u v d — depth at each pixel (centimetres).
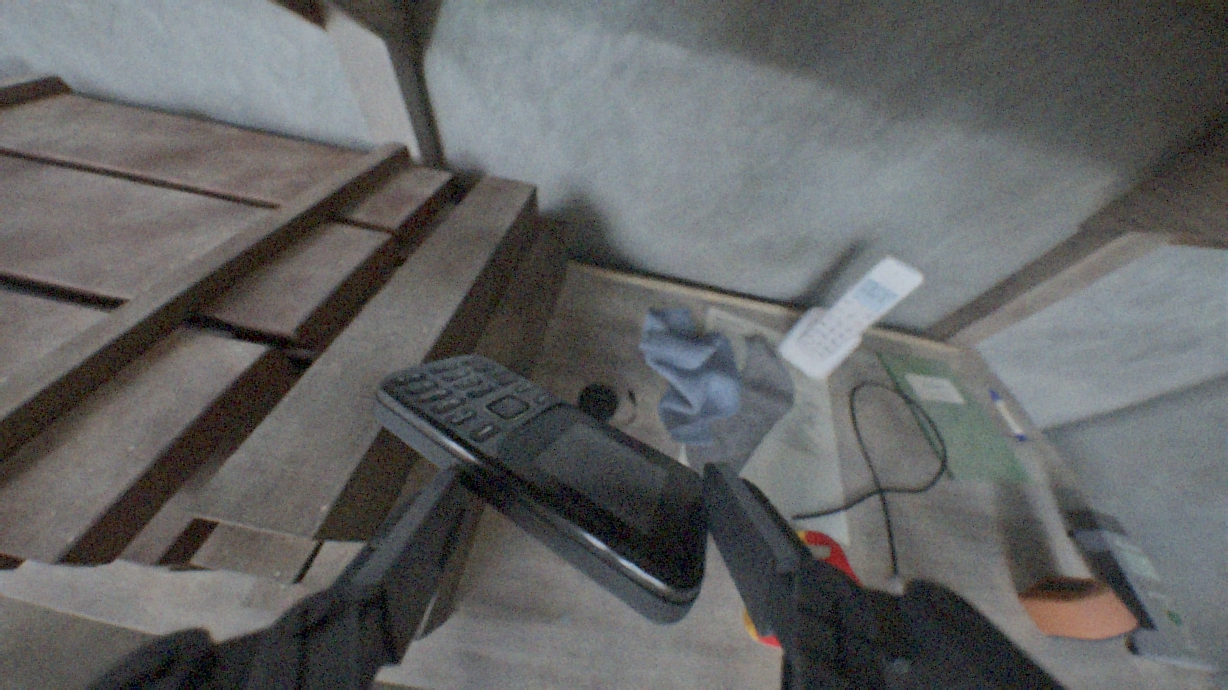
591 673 23.0
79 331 18.1
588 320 46.0
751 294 60.7
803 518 32.1
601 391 37.5
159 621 20.8
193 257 23.1
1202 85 28.3
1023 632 28.8
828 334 43.0
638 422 37.0
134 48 39.9
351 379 17.2
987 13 27.7
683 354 39.9
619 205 49.5
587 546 7.5
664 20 31.8
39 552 12.0
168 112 46.7
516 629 24.0
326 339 25.2
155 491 15.1
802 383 44.9
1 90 31.1
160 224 24.6
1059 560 33.9
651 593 6.9
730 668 24.4
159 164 29.4
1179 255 41.9
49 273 20.1
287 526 12.7
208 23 36.8
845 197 43.4
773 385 43.4
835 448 38.9
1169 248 41.4
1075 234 41.9
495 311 29.4
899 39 30.1
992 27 28.3
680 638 25.1
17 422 13.8
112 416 15.7
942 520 35.0
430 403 10.1
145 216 24.9
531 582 26.0
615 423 36.4
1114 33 27.0
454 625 23.5
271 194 29.2
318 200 27.1
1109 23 26.6
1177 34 26.1
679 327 46.1
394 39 32.9
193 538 17.0
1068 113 32.2
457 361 13.4
